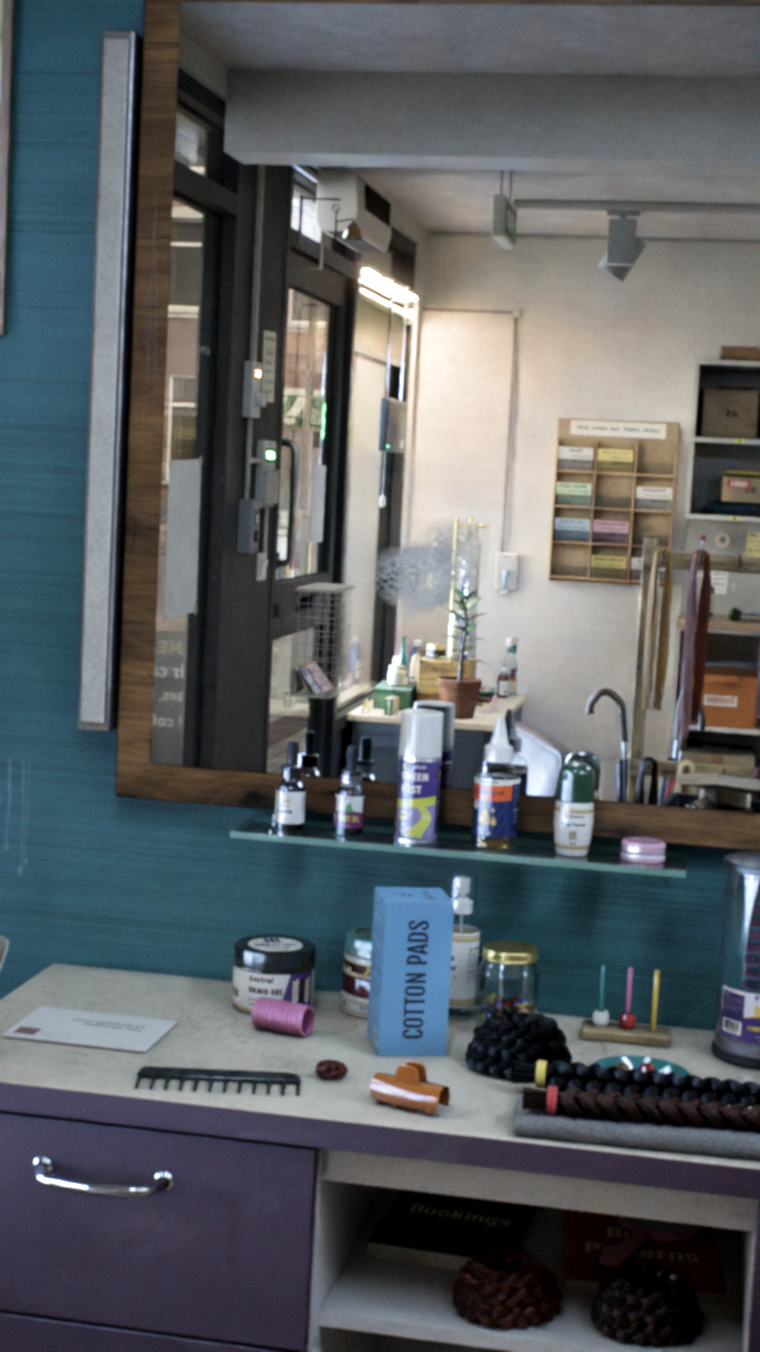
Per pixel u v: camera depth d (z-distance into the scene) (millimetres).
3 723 2375
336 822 2220
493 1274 1947
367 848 2183
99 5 2266
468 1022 2223
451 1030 2187
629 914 2253
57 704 2359
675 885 2239
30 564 2349
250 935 2342
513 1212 2197
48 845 2379
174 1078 1961
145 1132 1918
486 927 2286
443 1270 2071
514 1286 1943
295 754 2224
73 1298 1950
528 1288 1940
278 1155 1894
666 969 2251
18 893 2393
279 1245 1903
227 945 2349
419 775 2180
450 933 2074
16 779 2379
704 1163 1804
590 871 2256
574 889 2262
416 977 2073
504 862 2274
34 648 2358
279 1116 1878
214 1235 1915
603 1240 2145
